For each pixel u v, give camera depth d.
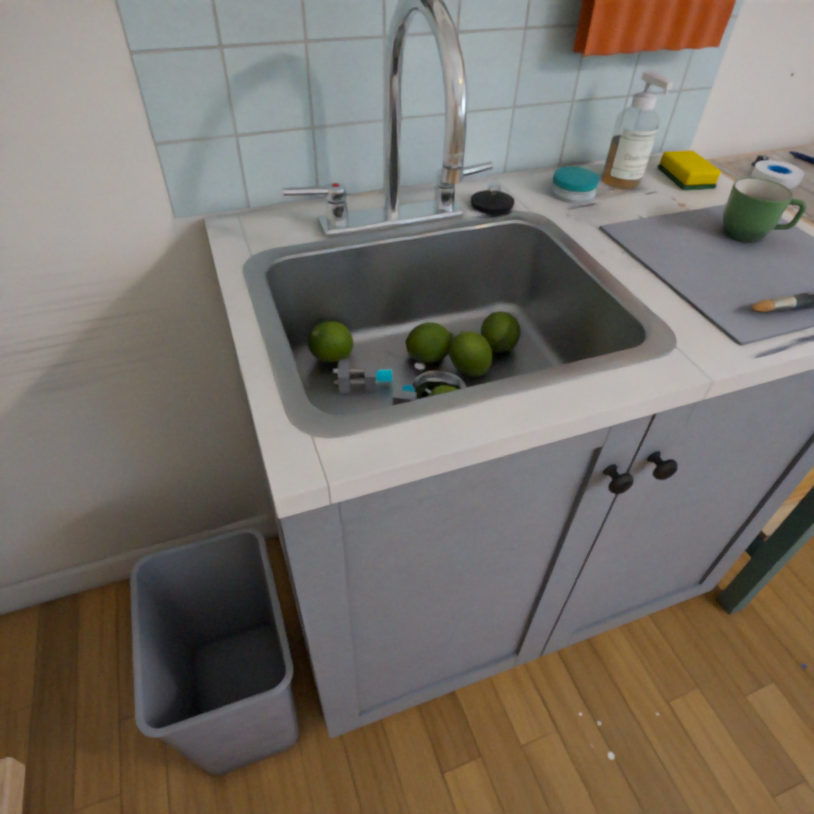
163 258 0.908
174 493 1.271
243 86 0.783
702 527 1.037
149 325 0.977
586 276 0.803
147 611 1.023
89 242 0.852
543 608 1.006
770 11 0.987
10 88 0.699
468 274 0.933
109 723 1.174
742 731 1.196
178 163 0.820
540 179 1.007
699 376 0.649
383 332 0.934
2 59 0.678
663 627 1.350
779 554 1.193
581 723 1.199
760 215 0.815
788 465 0.979
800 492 1.292
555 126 0.989
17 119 0.722
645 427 0.702
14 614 1.328
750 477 0.955
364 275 0.866
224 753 1.024
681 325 0.716
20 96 0.708
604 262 0.817
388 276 0.882
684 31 0.887
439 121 0.912
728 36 0.988
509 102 0.931
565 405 0.610
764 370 0.669
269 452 0.553
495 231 0.898
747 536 1.140
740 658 1.303
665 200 0.963
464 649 1.030
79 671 1.244
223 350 1.064
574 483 0.752
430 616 0.879
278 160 0.866
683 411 0.708
